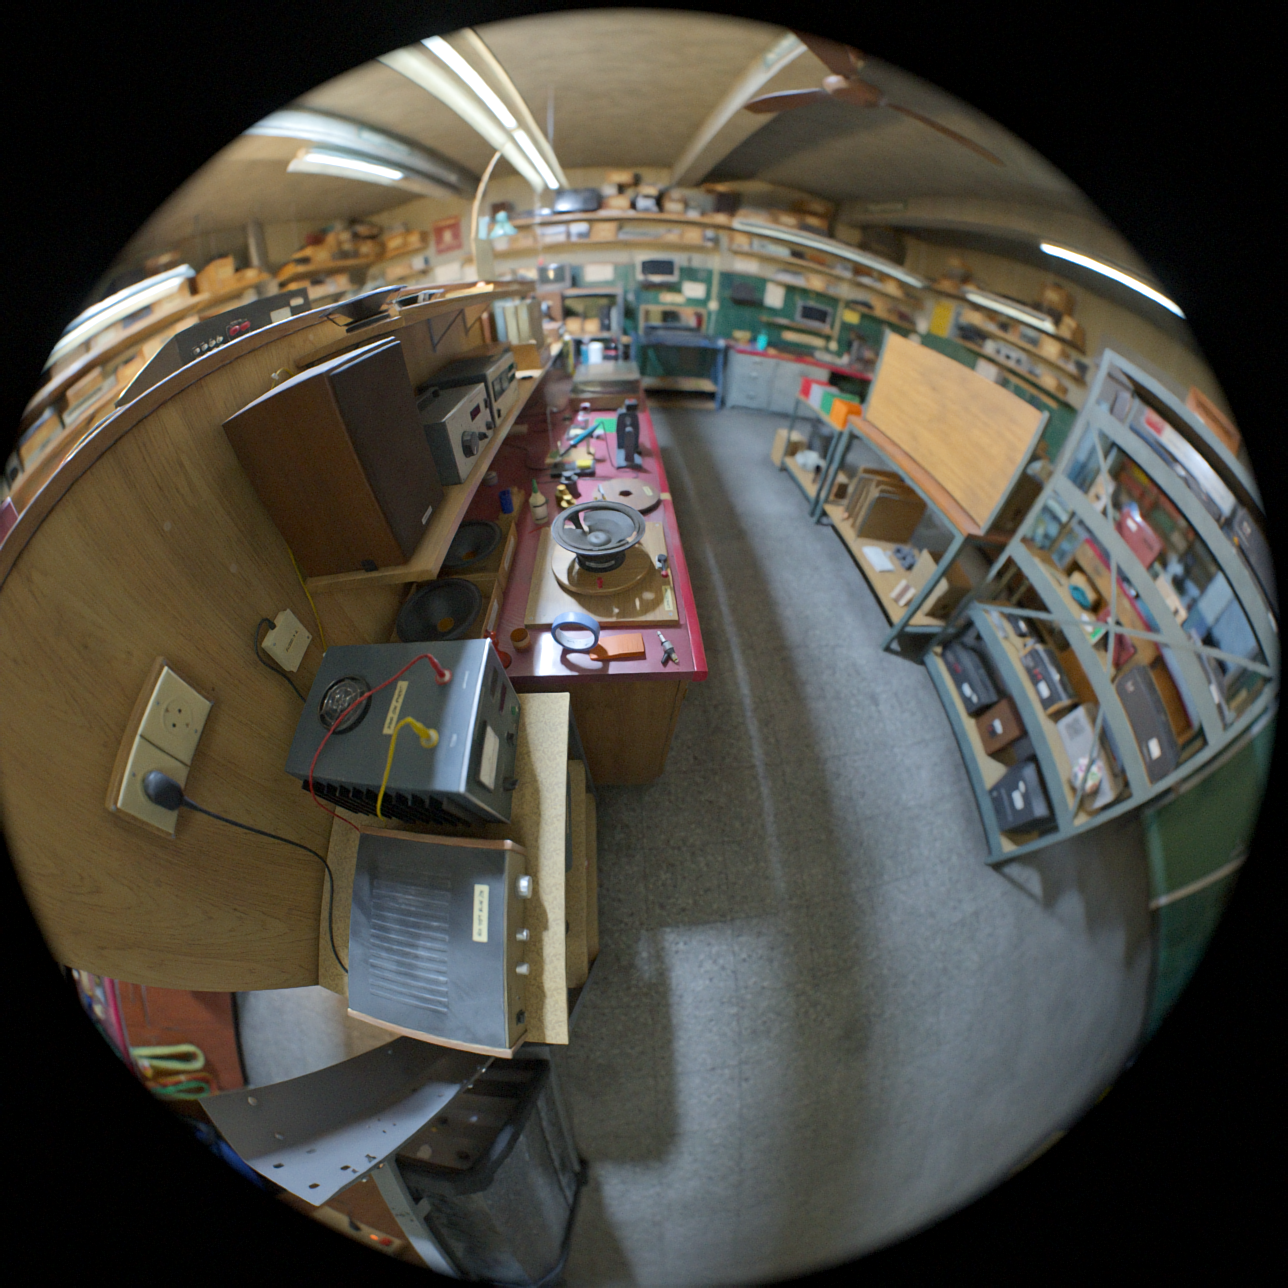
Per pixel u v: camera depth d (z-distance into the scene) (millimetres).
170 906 148
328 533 432
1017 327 1445
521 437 1424
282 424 284
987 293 1488
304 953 345
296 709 474
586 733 1002
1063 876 927
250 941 252
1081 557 1372
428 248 2273
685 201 2105
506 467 1254
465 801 423
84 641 101
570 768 967
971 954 865
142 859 134
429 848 430
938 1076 527
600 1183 418
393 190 1224
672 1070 779
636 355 3802
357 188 893
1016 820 996
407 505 474
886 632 1896
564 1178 342
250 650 378
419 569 498
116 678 148
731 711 1619
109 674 137
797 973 977
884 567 1914
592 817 1234
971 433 1035
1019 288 1110
